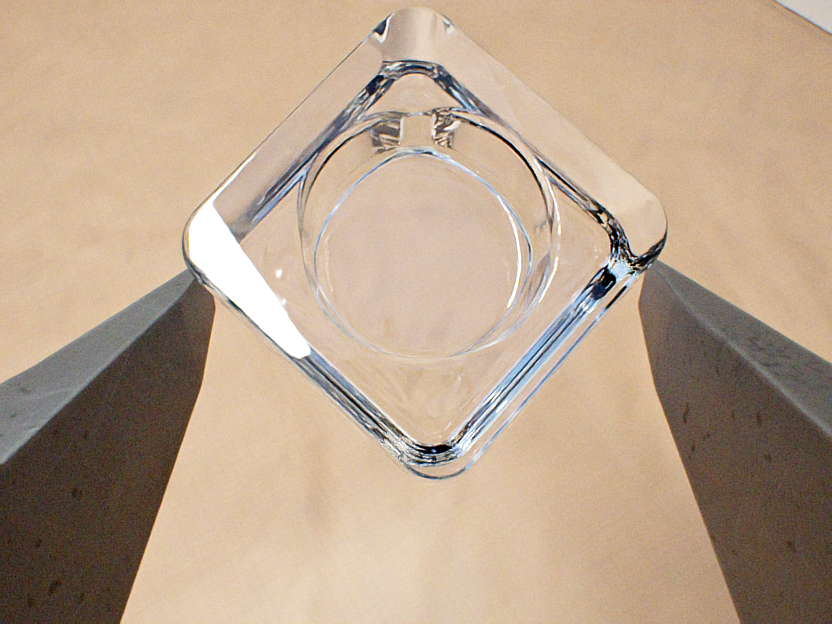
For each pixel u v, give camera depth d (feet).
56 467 0.276
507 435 1.095
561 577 0.972
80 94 1.643
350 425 1.121
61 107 1.620
